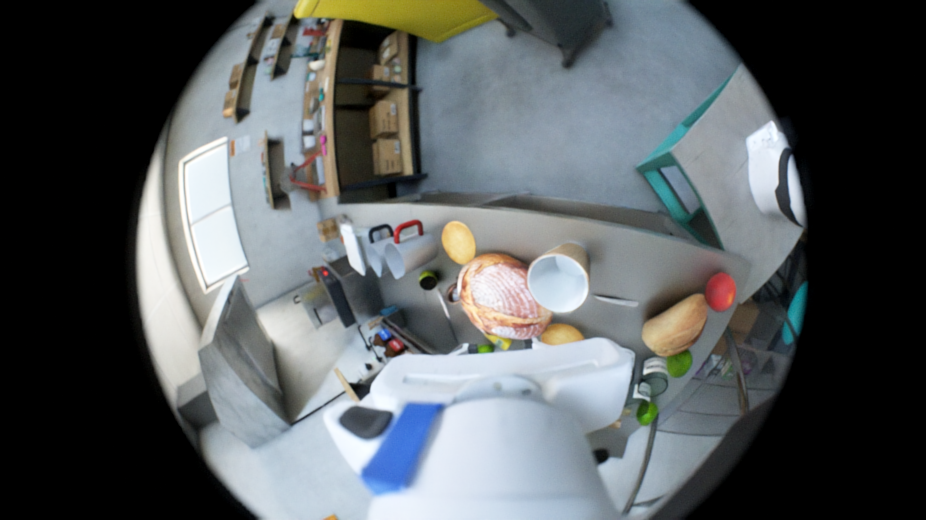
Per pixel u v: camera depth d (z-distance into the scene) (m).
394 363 0.159
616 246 0.311
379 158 1.568
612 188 0.940
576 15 0.371
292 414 0.478
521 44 0.826
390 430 0.055
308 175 1.363
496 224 0.460
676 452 0.221
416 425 0.059
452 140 1.482
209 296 0.694
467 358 0.163
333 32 0.602
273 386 0.489
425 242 0.583
